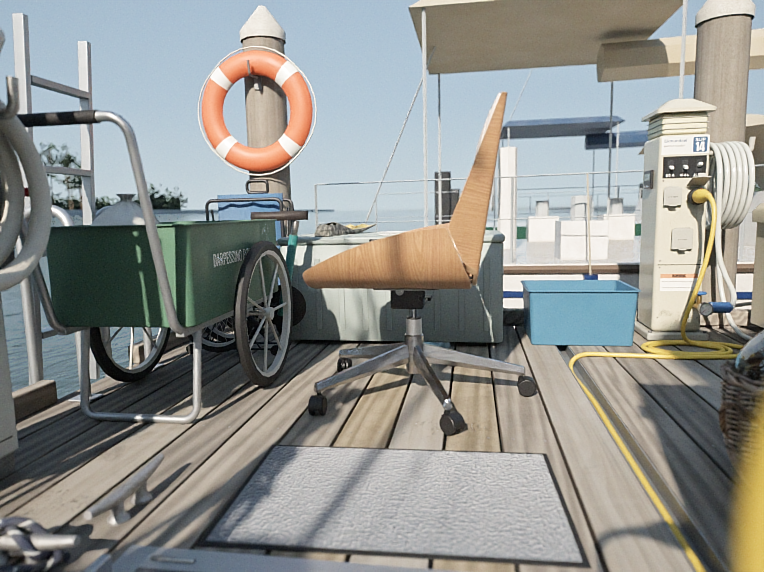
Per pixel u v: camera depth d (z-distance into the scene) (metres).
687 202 2.402
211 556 0.983
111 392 1.944
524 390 1.780
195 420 1.651
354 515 1.102
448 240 1.482
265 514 1.114
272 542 1.018
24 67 1.780
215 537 1.039
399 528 1.054
